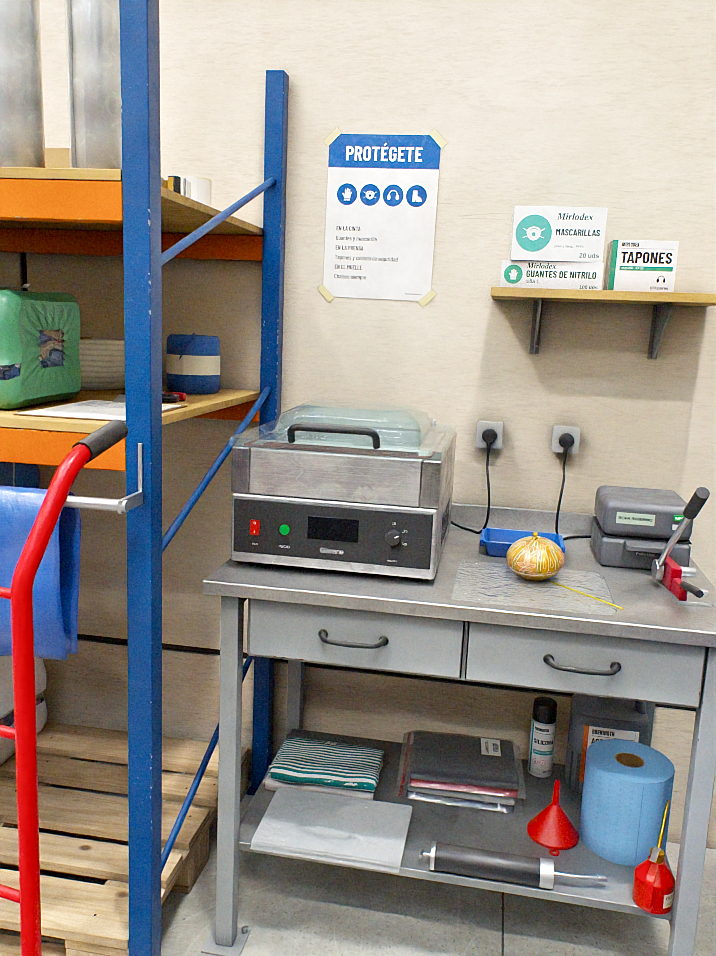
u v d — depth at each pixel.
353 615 1.685
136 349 1.449
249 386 2.337
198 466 2.407
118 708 2.599
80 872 1.923
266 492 1.748
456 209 2.151
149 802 1.607
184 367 2.110
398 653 1.682
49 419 1.517
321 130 2.178
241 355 2.325
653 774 1.858
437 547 1.740
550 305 2.151
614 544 1.913
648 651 1.588
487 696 2.371
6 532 1.432
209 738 2.559
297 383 2.310
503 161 2.110
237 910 1.904
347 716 2.462
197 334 2.338
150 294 1.429
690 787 1.633
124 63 1.365
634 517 1.893
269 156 2.155
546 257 1.963
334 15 2.123
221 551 2.442
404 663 1.683
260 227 2.181
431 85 2.110
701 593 1.581
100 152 1.549
